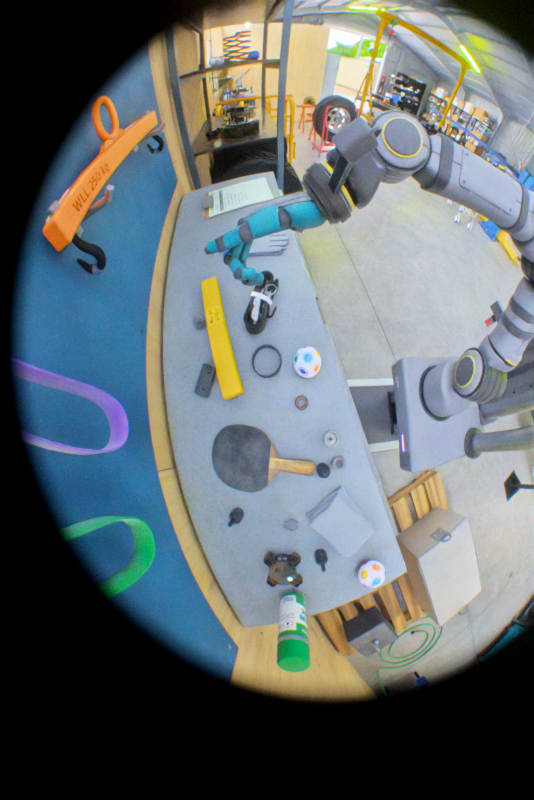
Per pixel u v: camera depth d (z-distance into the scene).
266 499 0.390
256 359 0.510
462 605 0.511
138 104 0.197
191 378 0.458
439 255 2.208
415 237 2.240
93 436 0.150
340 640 0.565
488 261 2.487
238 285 0.580
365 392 1.196
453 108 6.480
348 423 0.491
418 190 2.835
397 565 0.356
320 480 0.429
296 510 0.392
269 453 0.420
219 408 0.448
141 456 0.258
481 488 1.268
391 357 1.586
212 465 0.393
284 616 0.208
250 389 0.480
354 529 0.373
